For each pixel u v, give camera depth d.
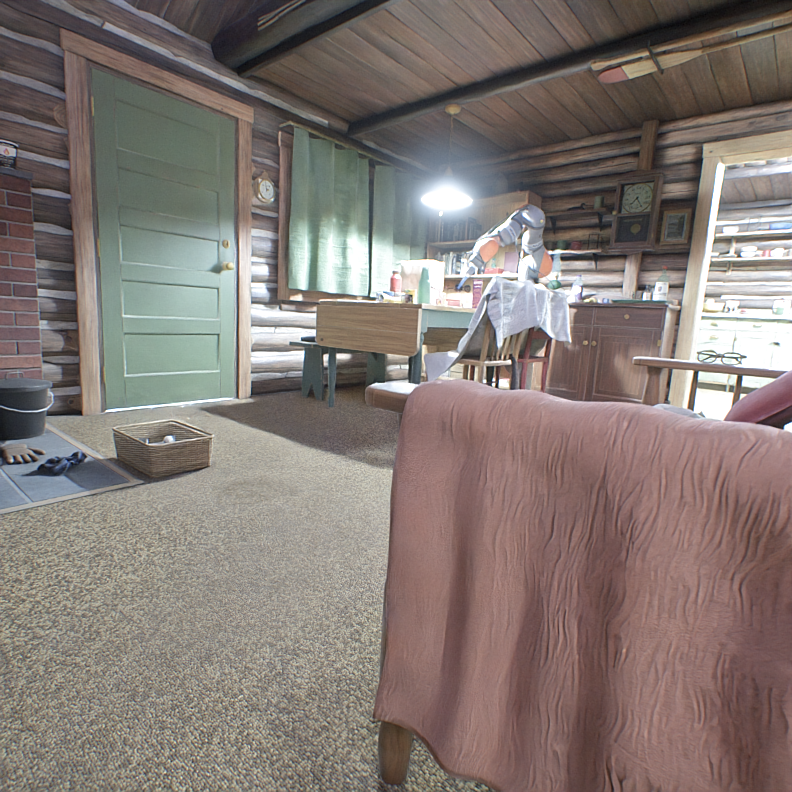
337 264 4.002
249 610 1.074
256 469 2.019
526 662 0.509
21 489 1.663
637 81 3.115
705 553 0.386
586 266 4.149
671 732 0.410
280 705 0.820
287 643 0.974
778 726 0.353
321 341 3.301
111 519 1.483
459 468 0.528
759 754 0.366
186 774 0.691
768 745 0.360
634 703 0.417
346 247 3.973
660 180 3.602
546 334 3.180
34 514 1.488
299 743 0.750
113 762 0.703
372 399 0.611
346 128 4.019
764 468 0.356
